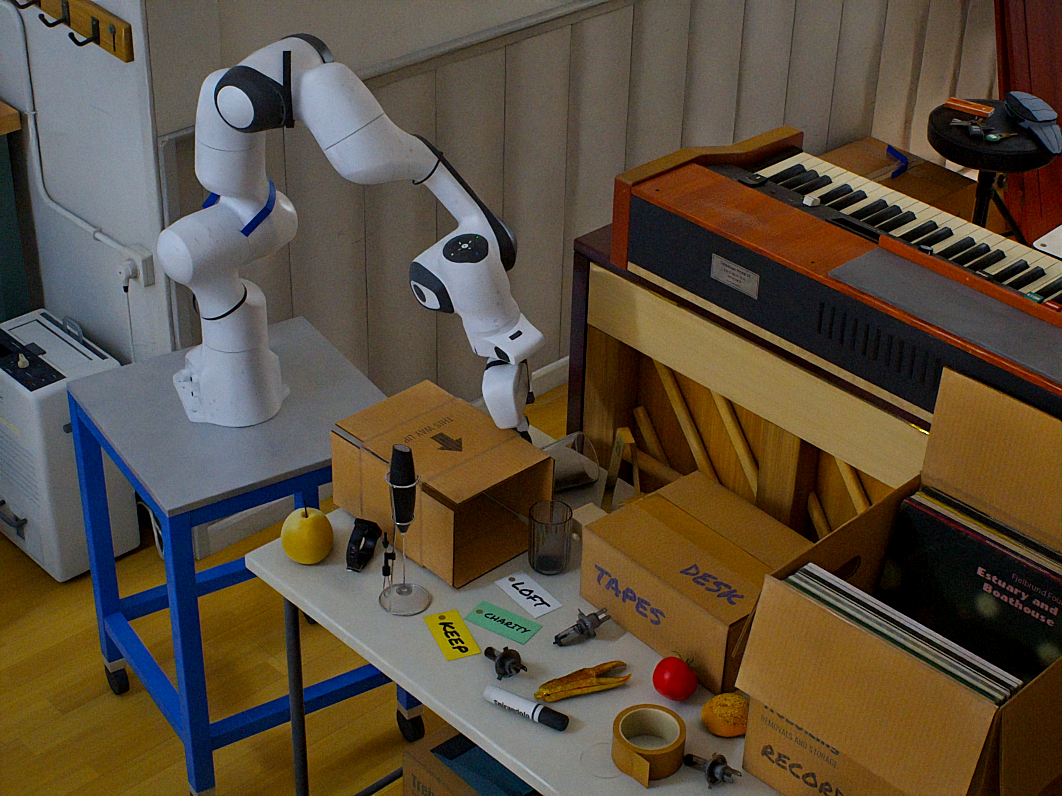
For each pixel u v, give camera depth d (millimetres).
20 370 3765
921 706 2192
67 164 3828
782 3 4690
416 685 2627
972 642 2458
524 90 4164
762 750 2452
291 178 3791
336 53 3754
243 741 3577
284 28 3634
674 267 2818
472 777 3059
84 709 3640
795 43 4799
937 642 2236
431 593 2800
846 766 2344
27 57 3780
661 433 3105
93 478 3391
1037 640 2387
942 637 2242
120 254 3799
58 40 3665
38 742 3558
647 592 2660
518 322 2828
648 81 4451
